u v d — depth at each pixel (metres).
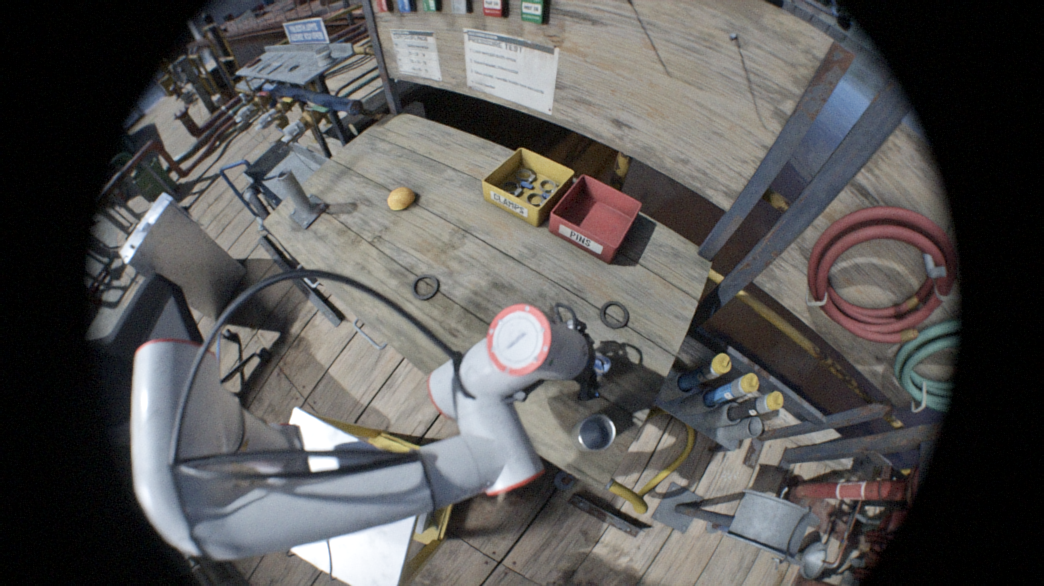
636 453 1.369
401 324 0.684
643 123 0.594
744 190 0.549
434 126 0.988
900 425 0.730
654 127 0.585
